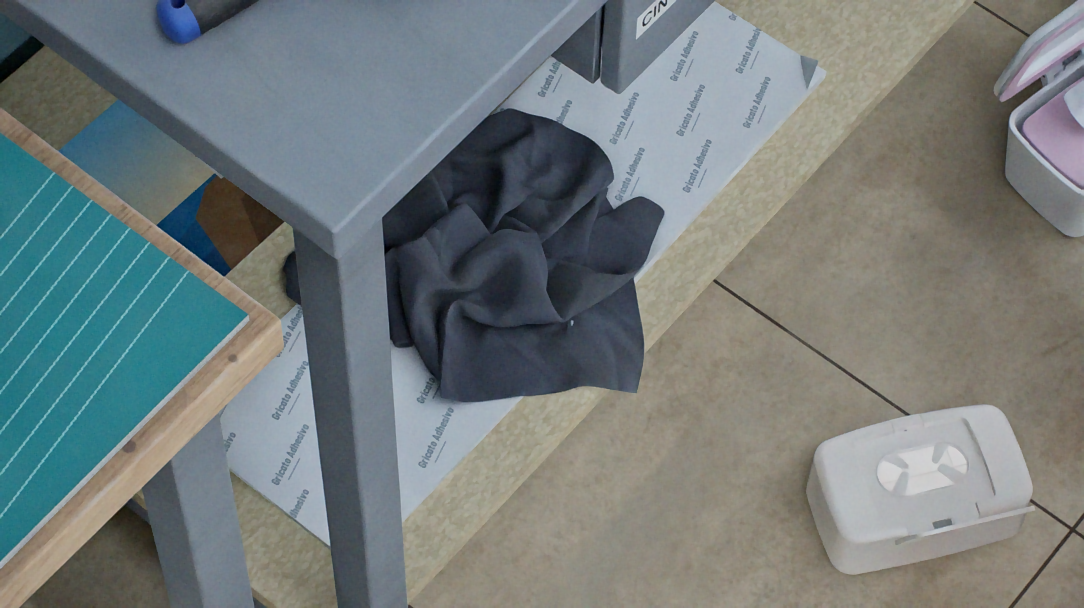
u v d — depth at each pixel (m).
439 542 2.138
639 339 2.242
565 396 2.214
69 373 1.373
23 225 1.423
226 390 1.394
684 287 2.275
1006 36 2.660
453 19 1.512
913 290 2.493
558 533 2.347
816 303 2.483
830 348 2.456
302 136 1.466
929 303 2.485
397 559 1.912
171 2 1.486
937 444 2.328
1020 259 2.514
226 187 2.322
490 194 2.307
